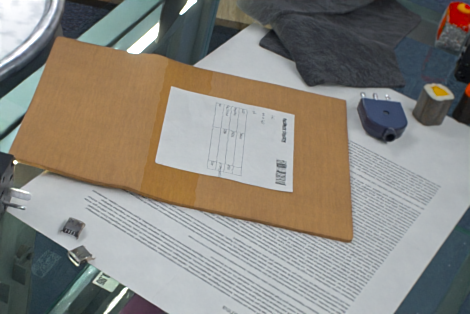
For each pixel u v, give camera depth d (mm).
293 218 790
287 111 907
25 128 807
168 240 747
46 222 737
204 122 869
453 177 882
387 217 820
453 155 909
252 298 716
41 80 871
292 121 896
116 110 857
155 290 704
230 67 954
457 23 1032
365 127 907
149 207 772
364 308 731
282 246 767
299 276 744
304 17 997
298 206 803
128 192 781
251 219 780
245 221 781
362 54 987
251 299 715
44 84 867
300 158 855
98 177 777
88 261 713
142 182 784
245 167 829
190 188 794
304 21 992
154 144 828
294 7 1015
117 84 888
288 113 905
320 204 811
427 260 787
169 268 724
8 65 1083
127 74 903
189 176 806
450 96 925
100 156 801
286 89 935
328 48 980
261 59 976
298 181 829
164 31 967
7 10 1217
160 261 728
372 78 976
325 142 881
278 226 782
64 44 923
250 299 715
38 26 1159
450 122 951
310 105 922
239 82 930
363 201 831
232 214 779
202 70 934
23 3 1237
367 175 860
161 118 859
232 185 808
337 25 1002
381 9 1094
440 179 876
